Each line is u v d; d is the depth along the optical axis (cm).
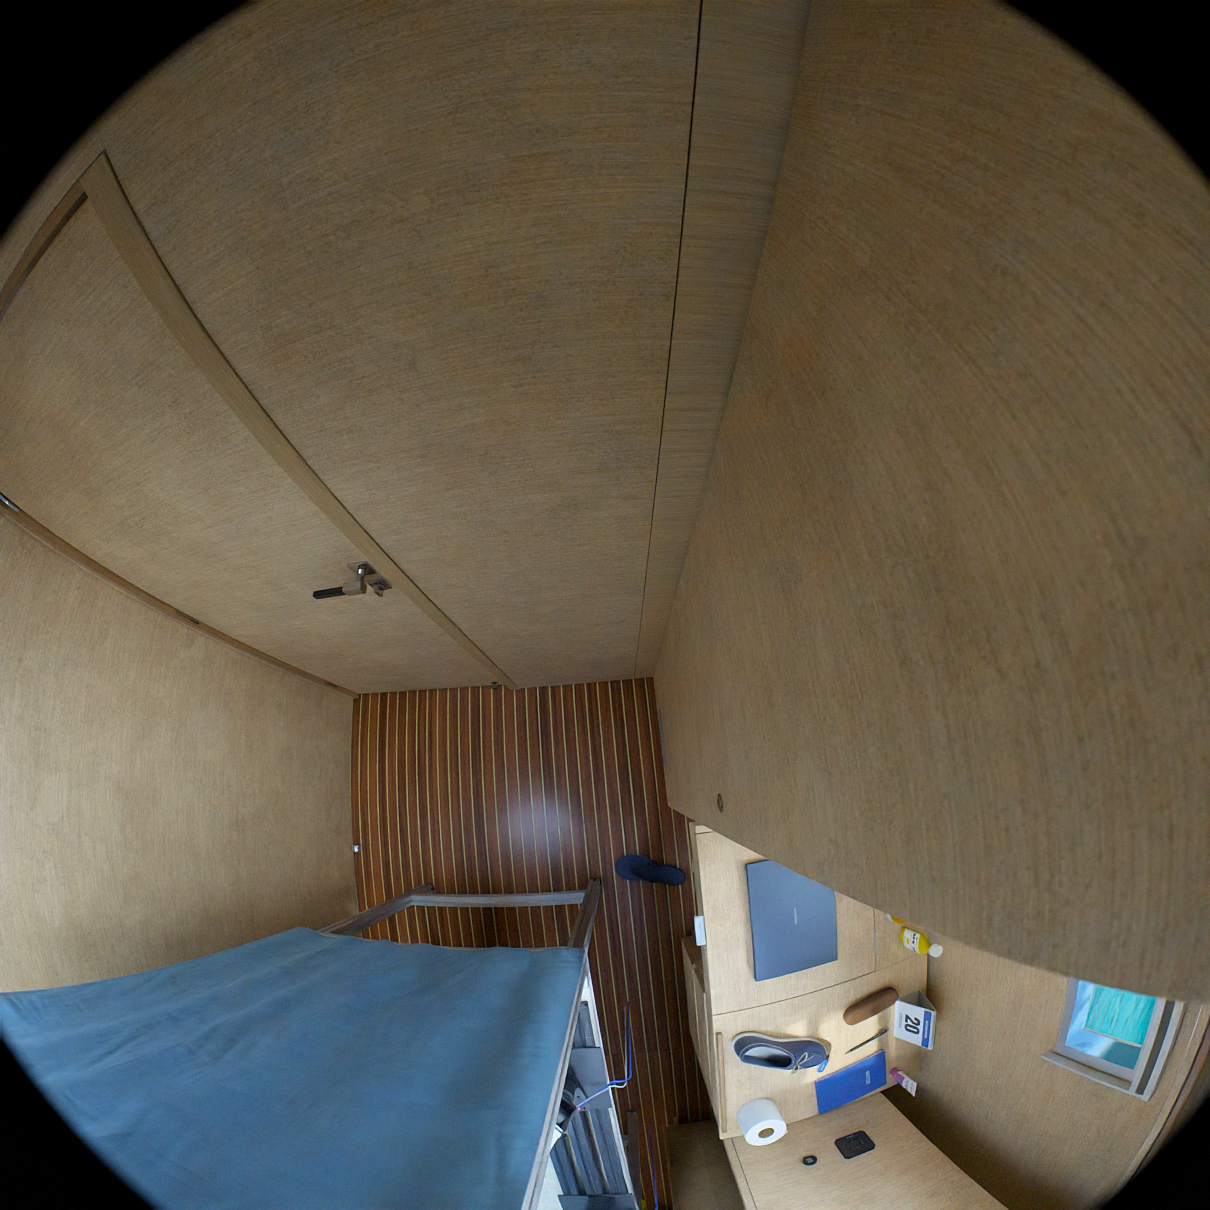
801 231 20.7
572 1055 63.1
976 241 8.6
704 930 81.4
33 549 28.2
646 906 147.4
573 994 55.5
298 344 29.1
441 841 154.1
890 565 21.5
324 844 132.3
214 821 80.8
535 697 175.4
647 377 42.7
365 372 35.3
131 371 21.3
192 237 12.7
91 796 40.7
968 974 60.9
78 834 33.6
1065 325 6.8
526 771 165.1
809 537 31.3
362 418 41.2
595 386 43.4
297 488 51.5
